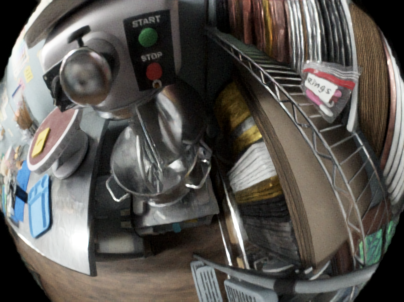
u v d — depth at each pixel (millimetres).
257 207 400
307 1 118
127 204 943
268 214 344
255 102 342
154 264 912
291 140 275
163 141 261
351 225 80
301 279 122
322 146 272
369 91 72
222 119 640
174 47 176
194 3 446
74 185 379
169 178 699
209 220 895
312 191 220
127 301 638
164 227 954
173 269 899
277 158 299
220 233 1096
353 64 92
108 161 1133
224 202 975
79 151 439
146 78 195
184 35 567
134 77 192
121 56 152
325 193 217
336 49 114
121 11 109
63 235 259
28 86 325
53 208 305
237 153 526
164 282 820
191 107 314
